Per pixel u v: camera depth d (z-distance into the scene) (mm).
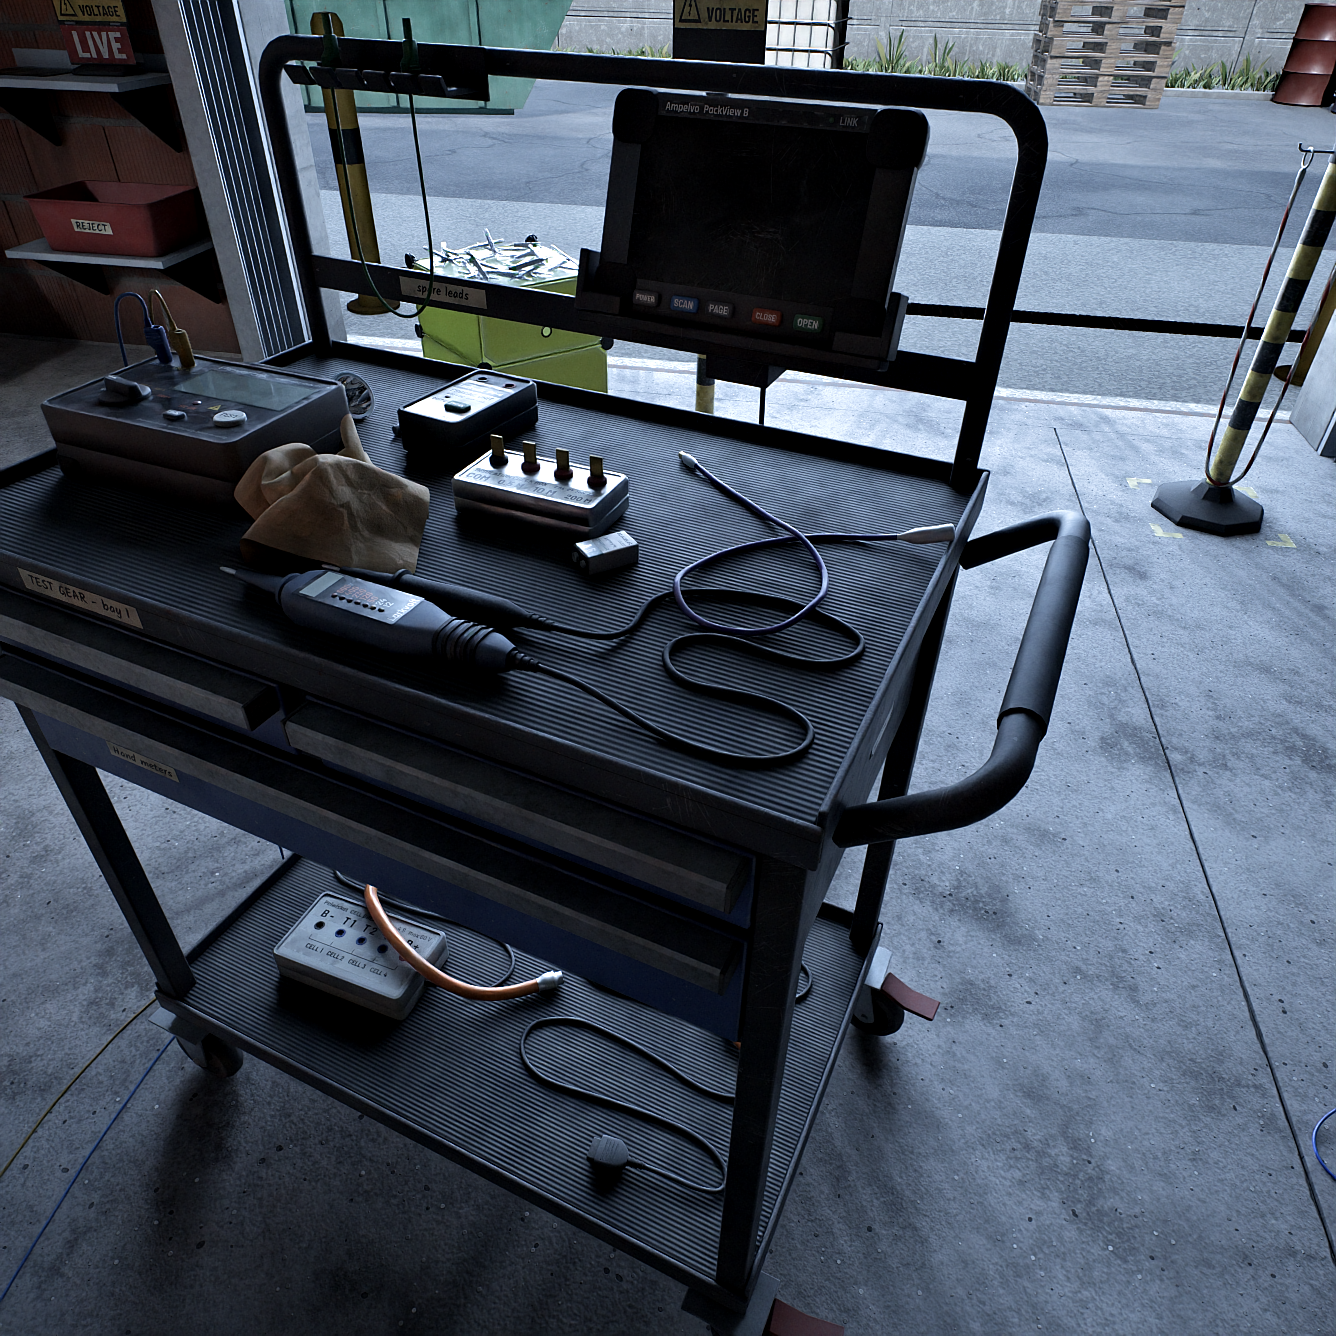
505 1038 1157
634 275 816
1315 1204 1200
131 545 776
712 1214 1001
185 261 3214
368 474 762
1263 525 2635
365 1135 1248
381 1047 1145
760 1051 690
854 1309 1099
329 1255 1134
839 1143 1251
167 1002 1192
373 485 764
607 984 725
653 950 623
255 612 703
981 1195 1202
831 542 801
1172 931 1532
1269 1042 1379
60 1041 1347
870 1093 1306
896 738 1061
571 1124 1074
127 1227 1155
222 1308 1088
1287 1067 1348
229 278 3034
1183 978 1462
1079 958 1488
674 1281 1118
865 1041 1369
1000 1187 1210
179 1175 1204
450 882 687
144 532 794
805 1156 1237
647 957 631
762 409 954
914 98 729
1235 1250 1156
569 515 779
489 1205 1182
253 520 813
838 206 738
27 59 3045
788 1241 1155
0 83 2815
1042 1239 1162
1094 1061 1350
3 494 843
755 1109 738
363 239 3852
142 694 790
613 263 821
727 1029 688
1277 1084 1333
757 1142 764
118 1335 1066
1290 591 2363
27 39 3014
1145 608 2289
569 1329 1078
